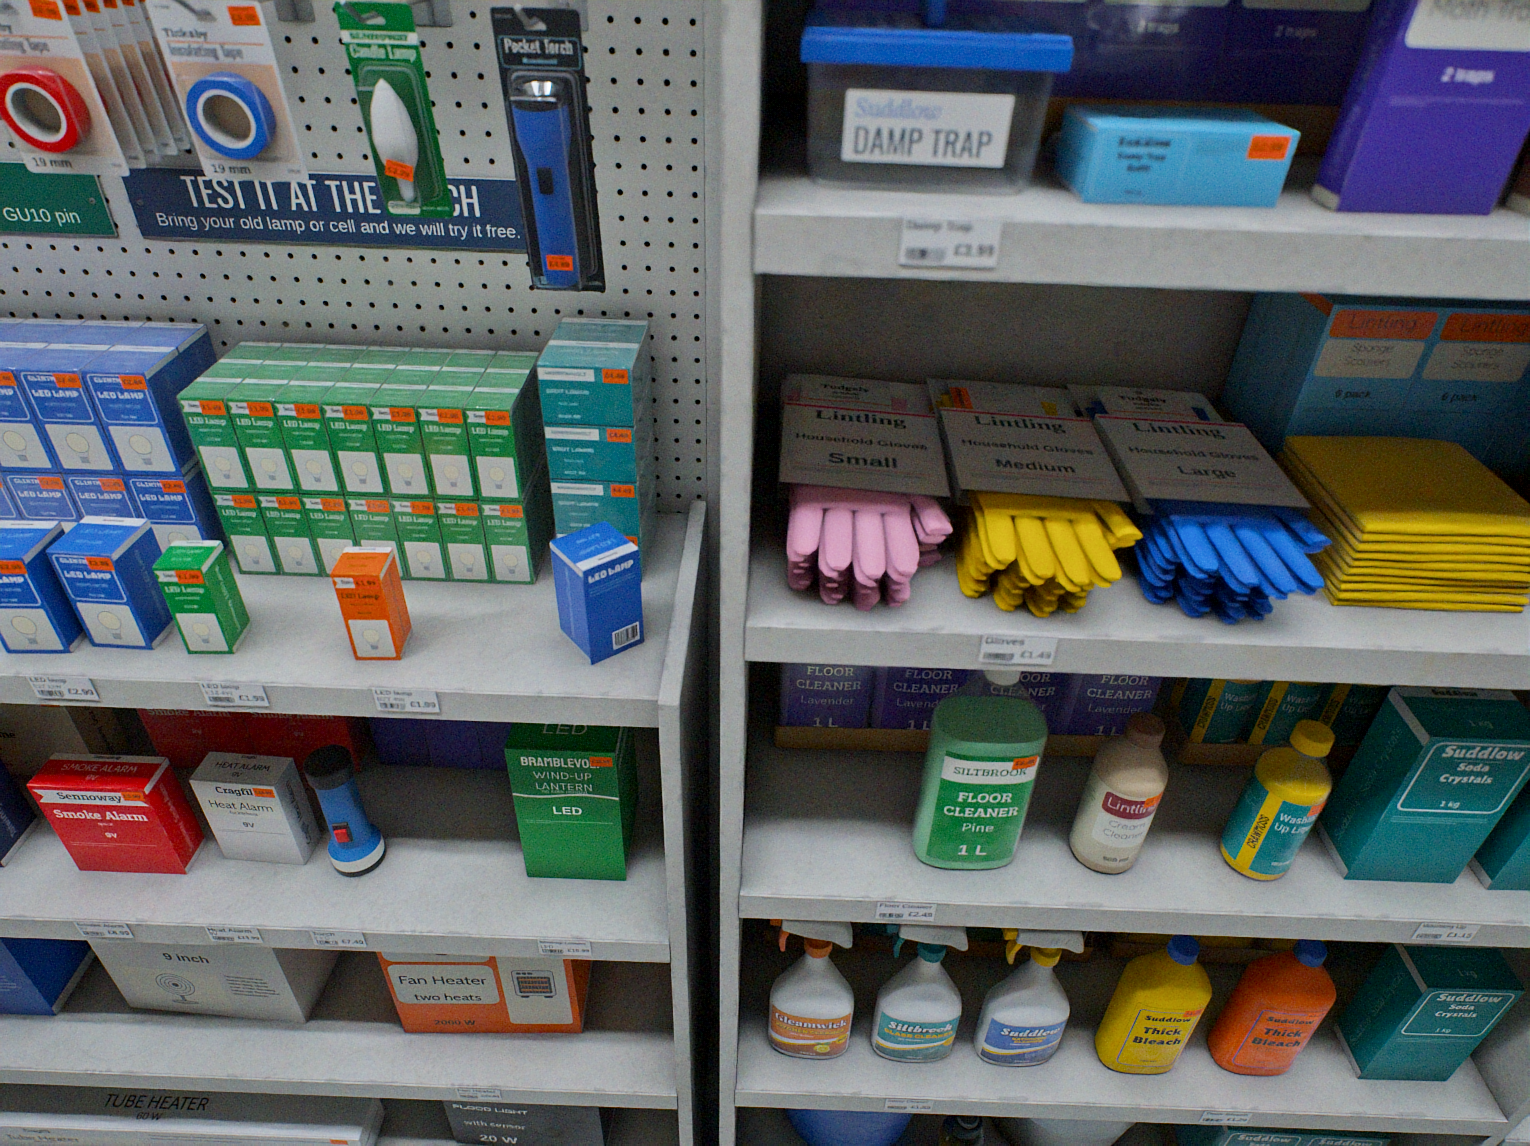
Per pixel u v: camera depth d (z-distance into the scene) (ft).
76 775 3.550
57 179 3.177
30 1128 4.810
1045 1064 4.110
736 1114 4.815
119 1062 4.337
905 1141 5.091
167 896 3.714
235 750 4.173
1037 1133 4.817
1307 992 3.743
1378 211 2.012
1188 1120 4.029
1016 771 3.014
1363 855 3.248
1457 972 3.746
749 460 2.288
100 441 3.198
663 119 3.033
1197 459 2.859
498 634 3.243
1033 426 2.998
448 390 3.154
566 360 3.045
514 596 3.416
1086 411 3.170
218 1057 4.367
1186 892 3.266
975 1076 4.060
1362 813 3.234
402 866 3.855
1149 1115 4.013
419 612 3.328
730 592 2.482
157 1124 4.827
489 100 3.014
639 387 3.212
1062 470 2.795
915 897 3.221
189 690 3.039
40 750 4.084
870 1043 4.164
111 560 2.920
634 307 3.393
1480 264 1.939
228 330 3.481
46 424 3.164
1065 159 2.126
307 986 4.488
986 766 2.995
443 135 3.077
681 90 2.983
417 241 3.266
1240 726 3.659
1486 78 1.866
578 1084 4.313
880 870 3.305
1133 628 2.564
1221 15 2.284
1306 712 3.604
